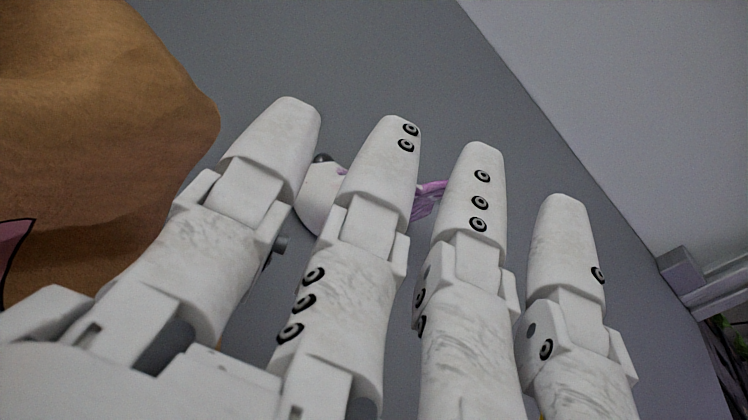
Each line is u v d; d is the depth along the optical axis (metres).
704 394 0.521
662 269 0.680
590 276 0.107
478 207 0.110
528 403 0.260
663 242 0.701
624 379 0.088
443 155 0.350
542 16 0.633
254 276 0.081
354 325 0.071
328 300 0.073
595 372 0.085
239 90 0.221
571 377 0.085
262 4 0.276
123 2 0.112
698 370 0.556
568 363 0.087
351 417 0.056
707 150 0.645
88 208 0.117
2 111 0.092
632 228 0.705
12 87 0.094
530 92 0.670
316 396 0.058
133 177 0.121
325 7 0.336
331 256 0.083
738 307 1.492
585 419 0.077
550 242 0.113
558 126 0.677
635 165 0.672
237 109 0.213
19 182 0.098
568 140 0.681
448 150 0.361
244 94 0.222
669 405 0.422
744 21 0.584
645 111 0.645
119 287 0.059
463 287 0.090
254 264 0.078
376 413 0.058
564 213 0.119
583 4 0.617
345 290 0.077
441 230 0.107
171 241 0.071
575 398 0.081
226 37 0.235
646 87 0.634
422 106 0.369
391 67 0.365
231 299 0.070
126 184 0.121
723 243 0.683
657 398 0.409
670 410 0.417
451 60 0.488
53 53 0.102
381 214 0.099
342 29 0.337
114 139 0.107
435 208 0.299
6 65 0.103
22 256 0.112
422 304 0.095
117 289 0.059
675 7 0.595
